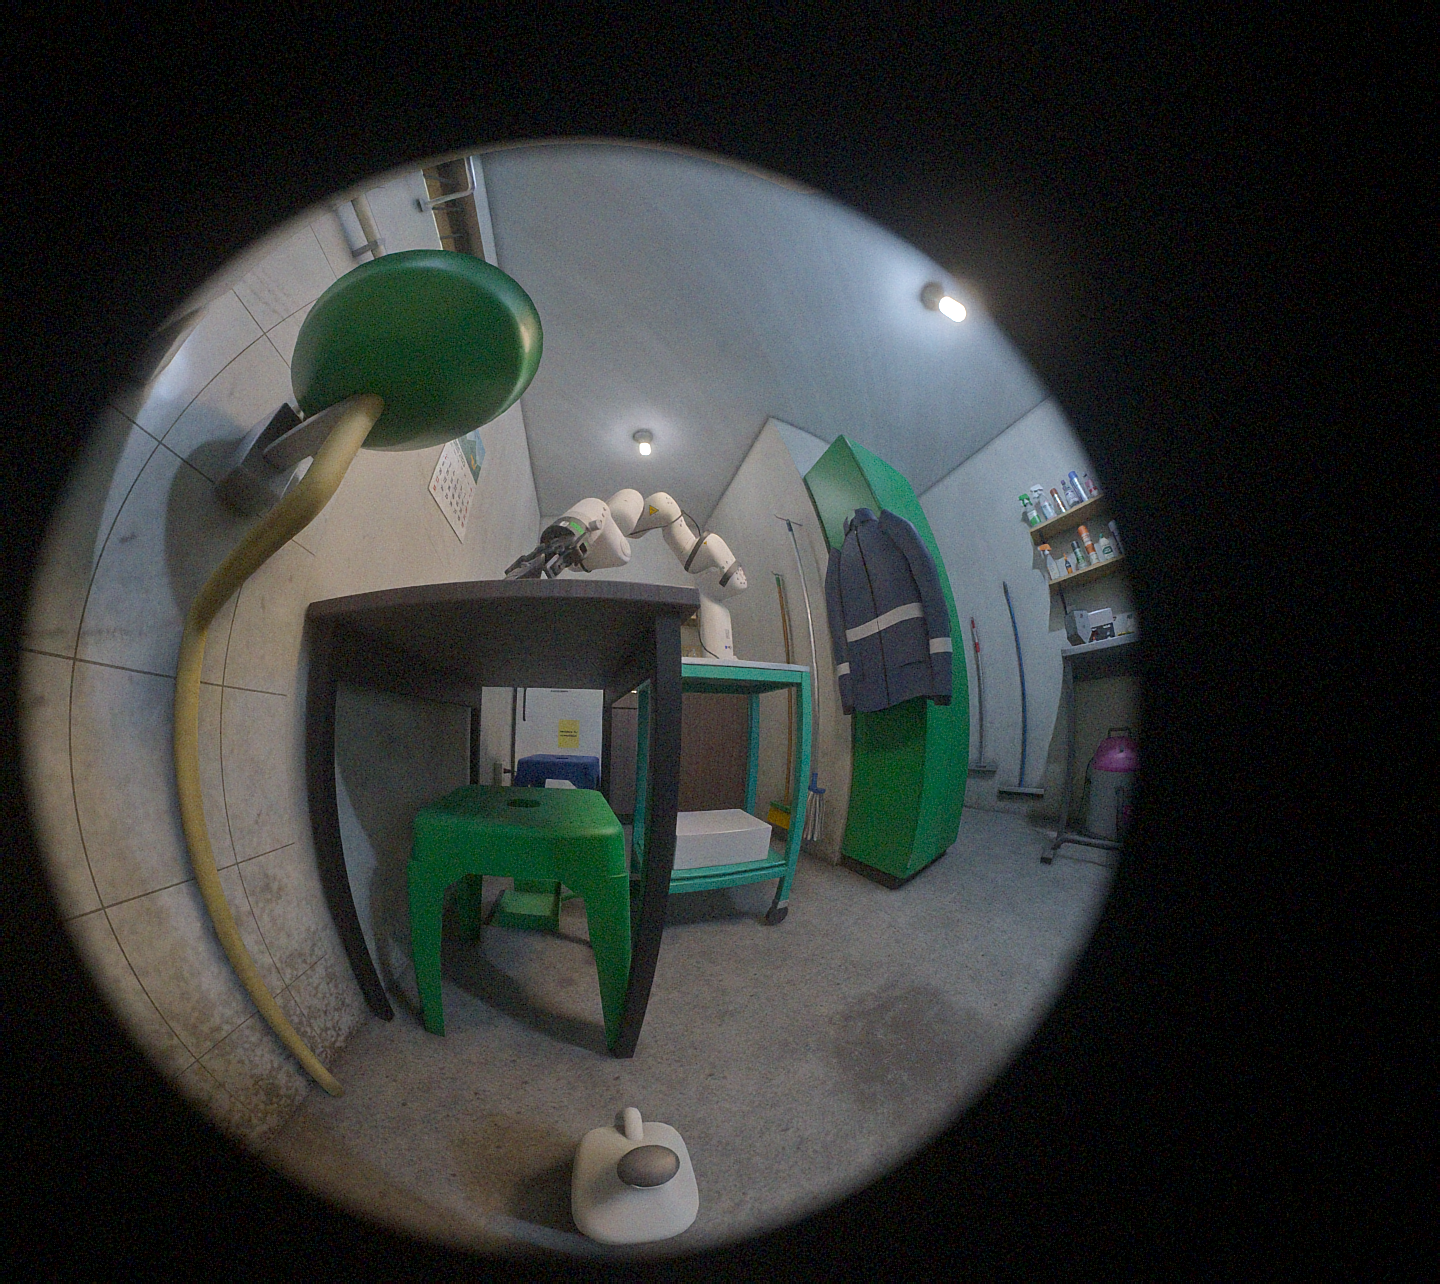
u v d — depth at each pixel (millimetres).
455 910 812
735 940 644
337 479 134
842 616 929
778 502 1344
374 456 382
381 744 564
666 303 520
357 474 357
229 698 195
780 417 1092
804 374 686
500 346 135
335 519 344
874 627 745
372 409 133
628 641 490
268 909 192
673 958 613
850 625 879
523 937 719
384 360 99
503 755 1691
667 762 336
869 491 676
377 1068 164
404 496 531
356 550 422
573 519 477
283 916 214
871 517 664
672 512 788
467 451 789
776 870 685
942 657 457
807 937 555
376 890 474
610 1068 270
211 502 104
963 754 570
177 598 99
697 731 1886
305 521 133
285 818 275
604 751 1080
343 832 412
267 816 241
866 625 784
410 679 599
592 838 393
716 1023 350
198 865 95
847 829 930
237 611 194
